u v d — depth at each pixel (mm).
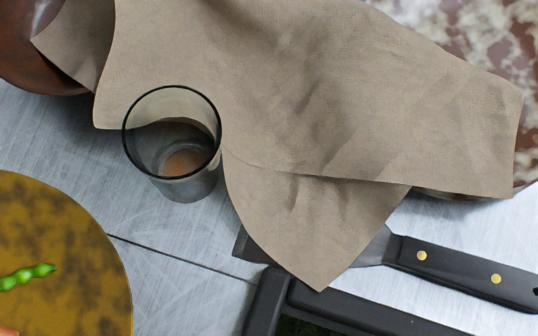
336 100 593
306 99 612
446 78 593
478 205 612
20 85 576
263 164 618
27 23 633
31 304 583
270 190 613
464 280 576
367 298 592
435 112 591
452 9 626
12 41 618
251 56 634
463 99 593
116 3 572
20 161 624
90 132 631
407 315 568
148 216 611
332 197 606
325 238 599
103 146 627
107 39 596
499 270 577
